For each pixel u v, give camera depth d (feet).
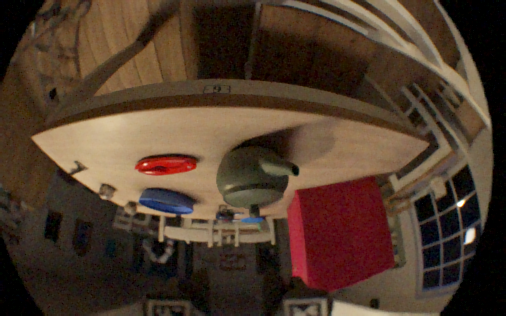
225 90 0.679
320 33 0.864
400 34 1.104
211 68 2.505
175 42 1.958
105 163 0.785
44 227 3.131
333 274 0.759
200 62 2.374
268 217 2.333
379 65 1.990
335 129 0.579
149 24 1.540
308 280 0.794
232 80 0.753
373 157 0.792
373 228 0.839
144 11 1.294
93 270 7.020
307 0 1.307
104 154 0.692
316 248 0.918
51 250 3.024
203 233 2.750
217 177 0.647
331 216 1.019
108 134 0.549
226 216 1.691
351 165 0.877
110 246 10.884
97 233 9.505
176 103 0.490
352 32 0.768
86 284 4.395
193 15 1.584
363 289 4.600
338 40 0.879
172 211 1.577
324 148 0.703
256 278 12.731
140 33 1.631
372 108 0.799
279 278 0.216
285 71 1.237
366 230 0.854
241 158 0.584
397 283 2.607
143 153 0.704
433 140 1.875
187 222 5.540
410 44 0.360
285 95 0.703
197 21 1.689
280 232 15.767
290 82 1.339
